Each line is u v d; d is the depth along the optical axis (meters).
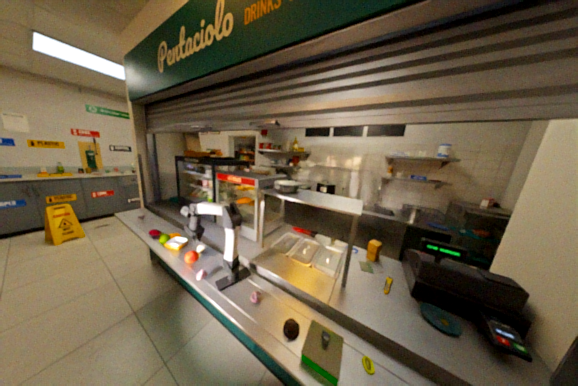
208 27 0.832
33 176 2.523
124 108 3.543
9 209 2.298
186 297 1.615
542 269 0.621
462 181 1.938
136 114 1.648
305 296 0.784
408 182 2.224
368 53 0.589
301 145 3.023
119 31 1.464
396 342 0.588
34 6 1.257
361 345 0.614
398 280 0.904
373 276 0.921
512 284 0.641
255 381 1.053
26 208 2.413
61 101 2.838
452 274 0.722
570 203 0.574
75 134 3.025
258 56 0.714
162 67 1.141
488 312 0.656
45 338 1.198
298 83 0.739
